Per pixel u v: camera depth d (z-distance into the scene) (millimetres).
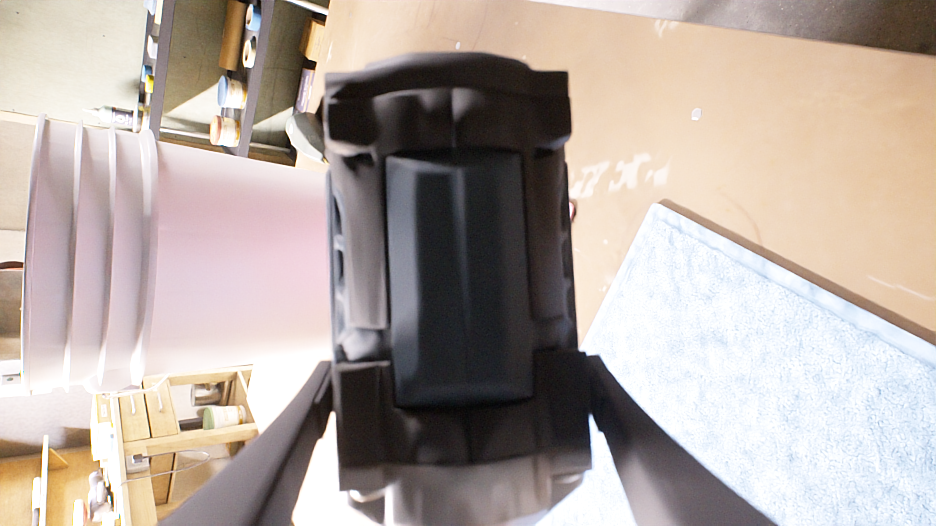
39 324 464
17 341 3360
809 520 304
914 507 268
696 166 371
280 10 2591
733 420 340
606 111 434
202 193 555
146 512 2194
